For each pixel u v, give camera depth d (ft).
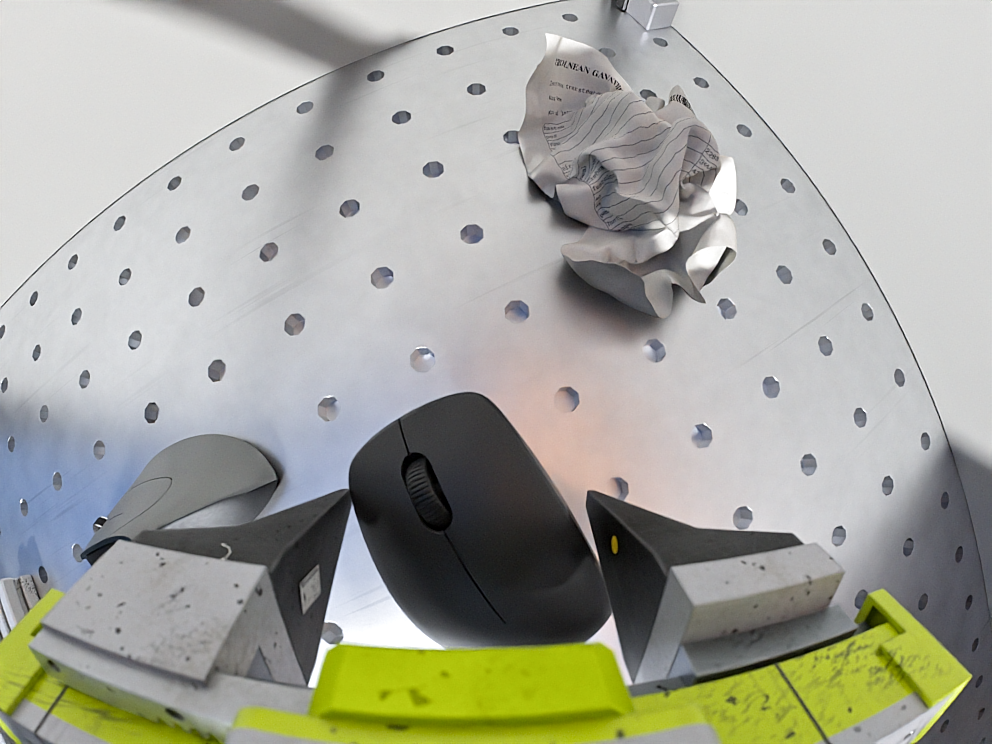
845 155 0.695
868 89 0.556
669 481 0.681
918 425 0.713
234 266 0.736
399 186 0.774
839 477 0.688
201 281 0.728
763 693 0.180
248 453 0.631
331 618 0.621
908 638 0.182
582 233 0.764
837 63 0.583
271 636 0.221
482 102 0.823
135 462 0.655
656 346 0.751
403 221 0.759
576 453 0.687
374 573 0.640
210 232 0.750
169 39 0.532
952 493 0.683
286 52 0.725
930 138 0.490
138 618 0.164
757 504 0.676
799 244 0.782
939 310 0.636
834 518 0.672
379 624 0.623
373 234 0.753
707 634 0.222
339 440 0.680
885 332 0.752
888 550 0.658
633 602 0.301
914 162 0.549
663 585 0.255
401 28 0.816
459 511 0.373
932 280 0.627
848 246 0.790
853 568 0.652
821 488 0.683
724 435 0.699
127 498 0.530
